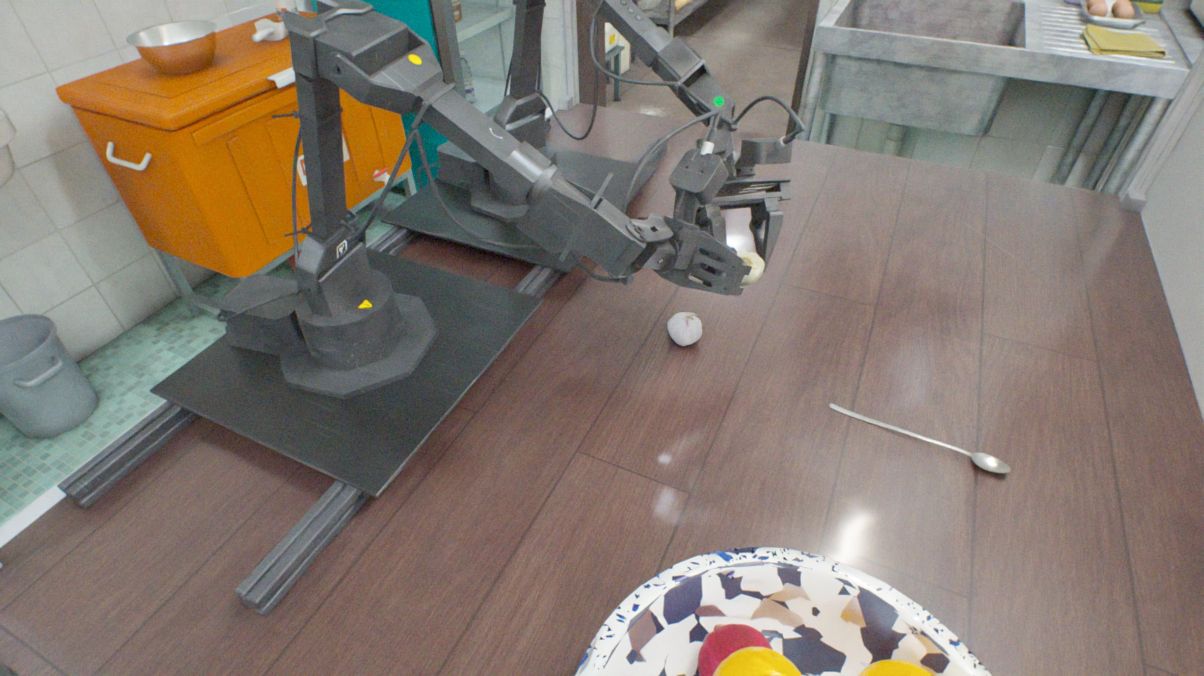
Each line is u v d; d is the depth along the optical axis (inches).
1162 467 29.38
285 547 26.00
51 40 68.15
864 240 43.99
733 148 32.01
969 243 43.46
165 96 62.41
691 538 27.22
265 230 72.82
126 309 83.58
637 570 26.19
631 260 24.44
